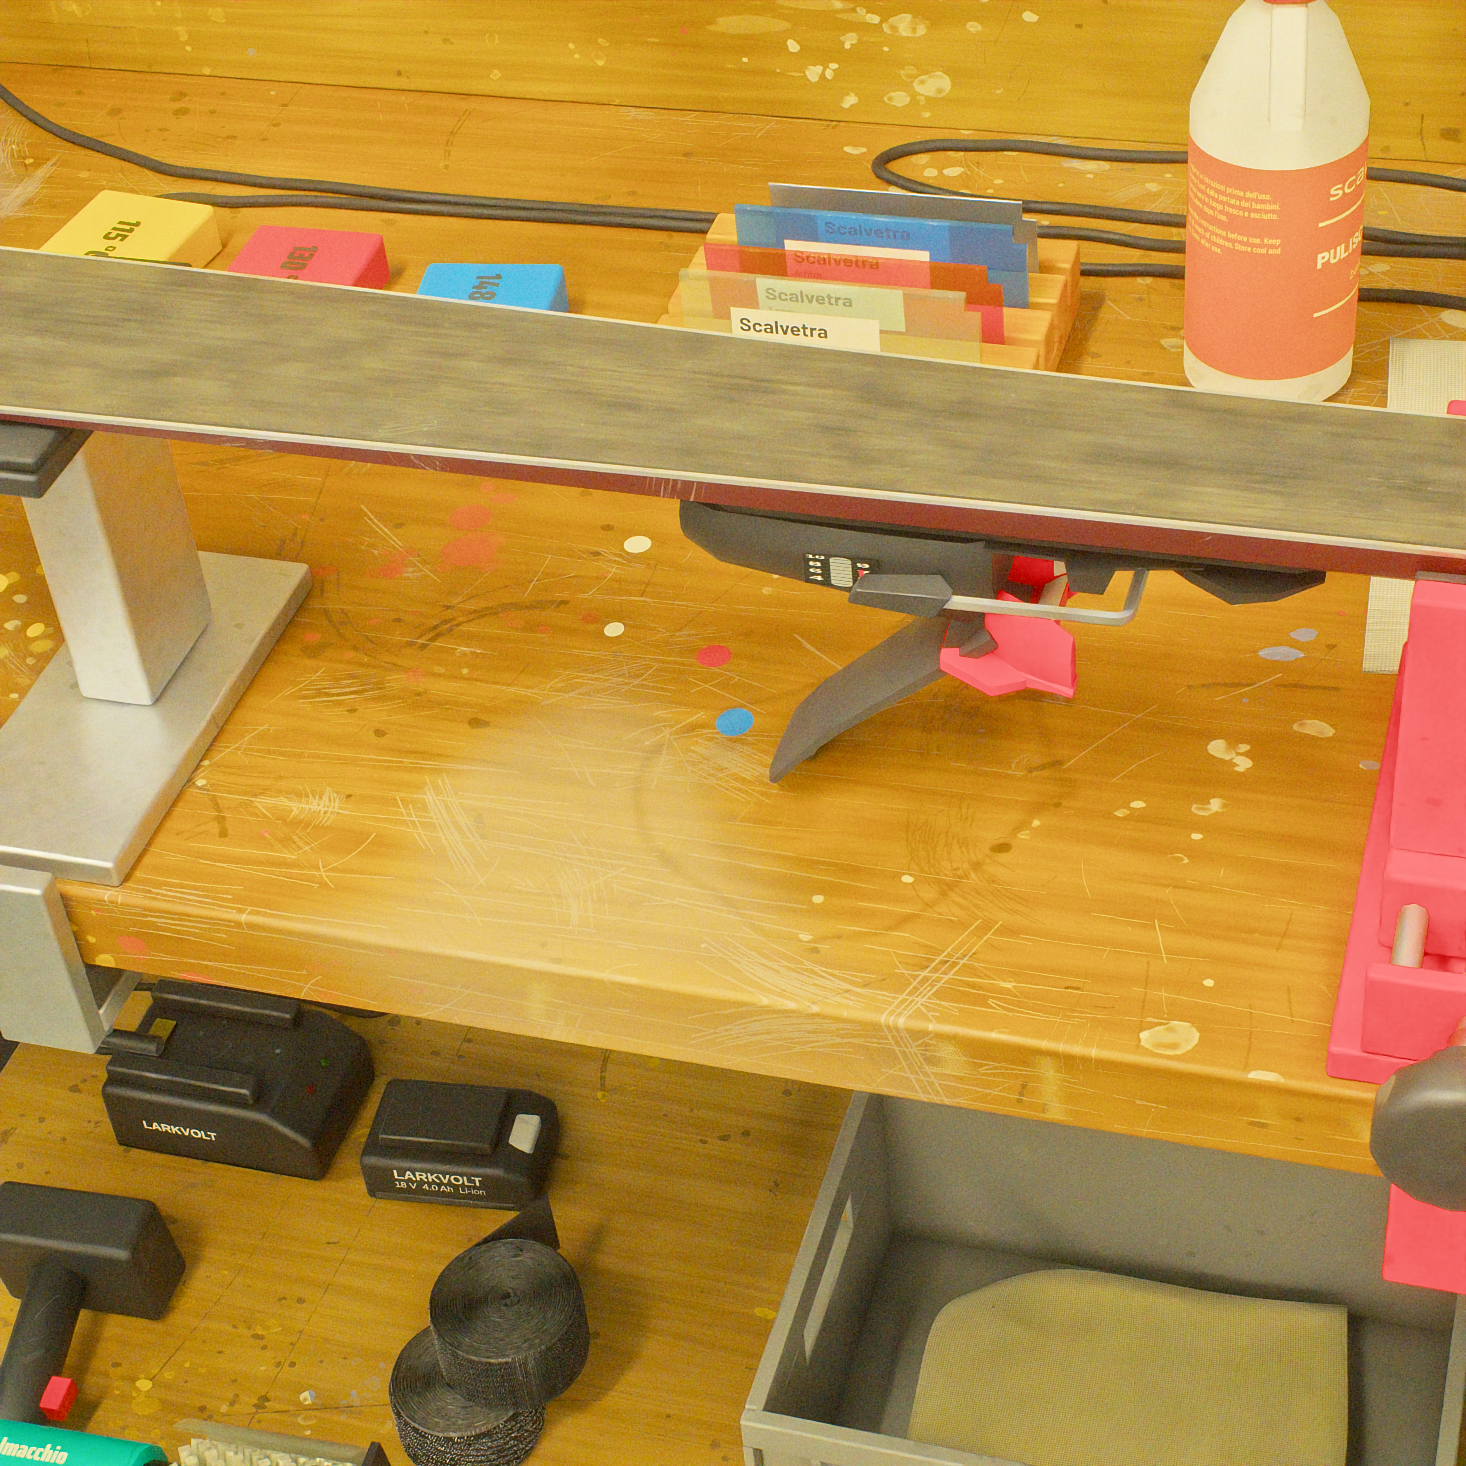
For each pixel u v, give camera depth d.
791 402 0.960
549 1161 1.837
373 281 1.333
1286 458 0.915
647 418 0.959
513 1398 1.632
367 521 1.206
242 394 0.988
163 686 1.109
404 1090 1.839
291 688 1.124
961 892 1.005
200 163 1.457
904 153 1.399
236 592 1.156
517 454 0.949
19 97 1.529
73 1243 1.730
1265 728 1.058
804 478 0.927
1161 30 1.350
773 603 1.140
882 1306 1.720
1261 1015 0.949
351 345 1.007
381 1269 1.792
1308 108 1.119
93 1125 1.906
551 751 1.082
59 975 1.056
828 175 1.394
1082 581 0.928
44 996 1.068
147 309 1.035
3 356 1.018
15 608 1.180
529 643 1.133
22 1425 1.659
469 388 0.981
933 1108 1.673
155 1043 1.123
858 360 0.977
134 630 1.080
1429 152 1.351
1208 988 0.960
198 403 0.986
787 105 1.436
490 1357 1.610
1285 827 1.017
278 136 1.472
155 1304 1.754
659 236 1.364
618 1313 1.750
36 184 1.454
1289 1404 1.608
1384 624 1.096
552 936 1.006
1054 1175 1.681
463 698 1.111
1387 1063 0.913
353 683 1.124
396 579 1.173
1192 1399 1.616
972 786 1.047
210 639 1.133
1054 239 1.332
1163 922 0.986
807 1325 1.598
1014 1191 1.701
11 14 1.539
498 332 1.006
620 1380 1.712
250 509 1.220
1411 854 0.930
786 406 0.959
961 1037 0.956
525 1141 1.809
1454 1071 0.844
